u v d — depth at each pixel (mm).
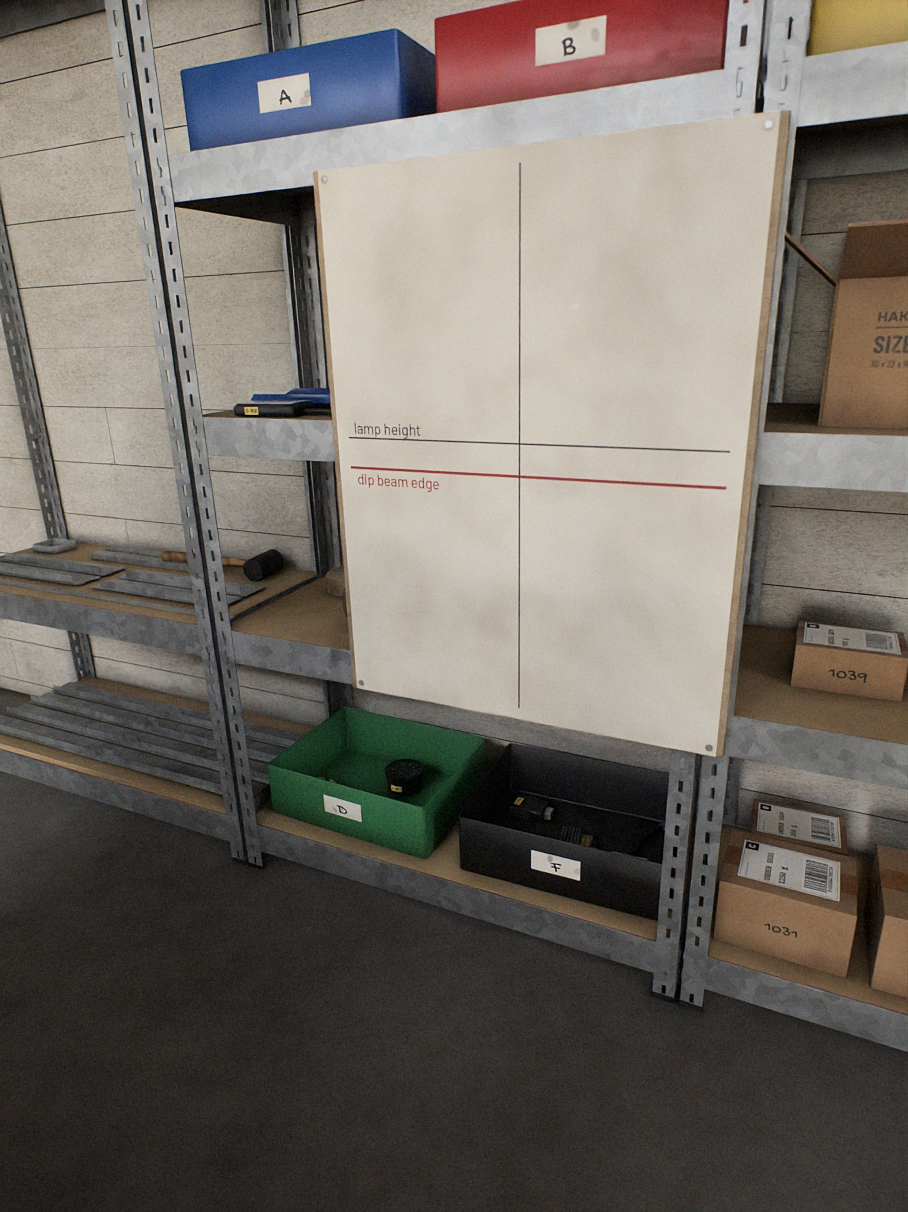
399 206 1044
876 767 1041
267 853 1712
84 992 1362
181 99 1597
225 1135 1112
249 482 1840
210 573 1445
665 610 1066
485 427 1093
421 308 1077
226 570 1852
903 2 820
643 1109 1132
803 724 1075
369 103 1092
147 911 1550
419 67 1115
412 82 1101
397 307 1091
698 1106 1134
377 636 1292
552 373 1028
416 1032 1266
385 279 1086
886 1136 1085
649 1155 1069
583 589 1108
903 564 1304
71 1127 1130
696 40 905
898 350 943
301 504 1796
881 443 918
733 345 926
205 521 1409
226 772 1778
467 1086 1174
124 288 1814
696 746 1111
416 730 1782
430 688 1280
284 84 1132
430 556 1199
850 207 1179
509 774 1699
